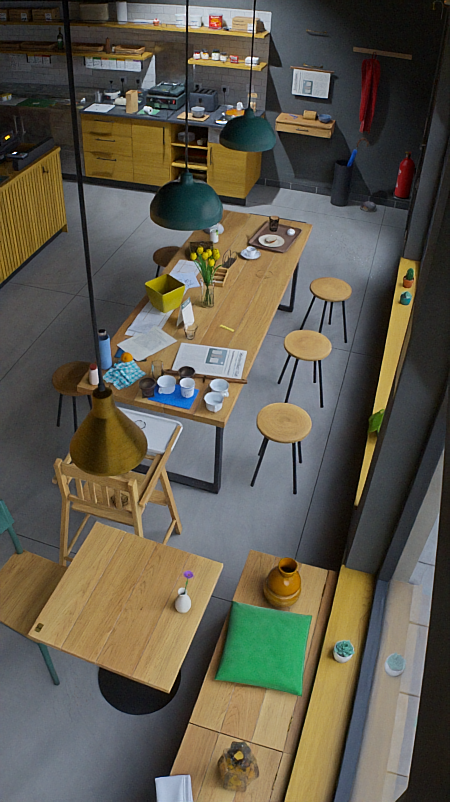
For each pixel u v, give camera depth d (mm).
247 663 2512
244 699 2490
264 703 2478
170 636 2396
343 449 4195
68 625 2416
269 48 6370
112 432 1823
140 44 6751
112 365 3615
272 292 4227
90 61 6760
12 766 2637
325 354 4213
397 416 2274
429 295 1937
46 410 4418
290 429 3674
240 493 3899
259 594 2868
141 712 2849
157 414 4413
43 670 3004
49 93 7325
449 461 804
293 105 6687
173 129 6685
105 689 2928
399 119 6417
